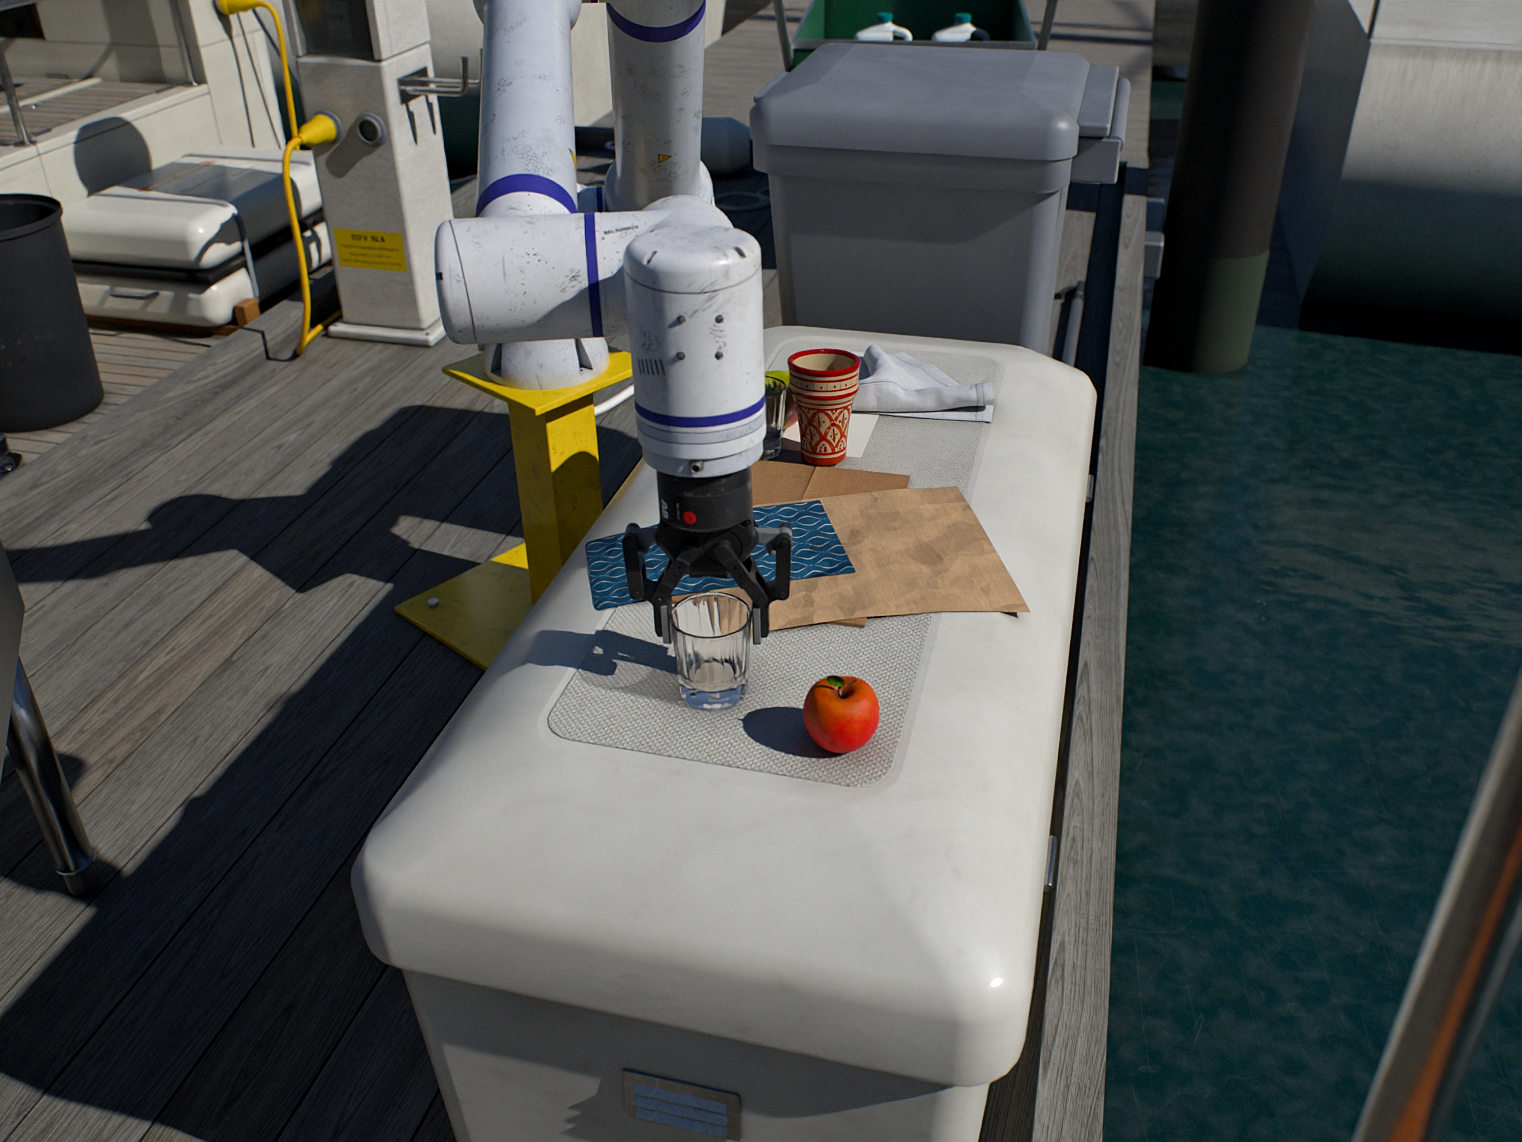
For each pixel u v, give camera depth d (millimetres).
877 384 1581
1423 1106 453
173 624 2328
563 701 1123
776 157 1933
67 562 2510
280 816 1906
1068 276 3787
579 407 2134
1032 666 1224
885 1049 964
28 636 2301
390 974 1658
